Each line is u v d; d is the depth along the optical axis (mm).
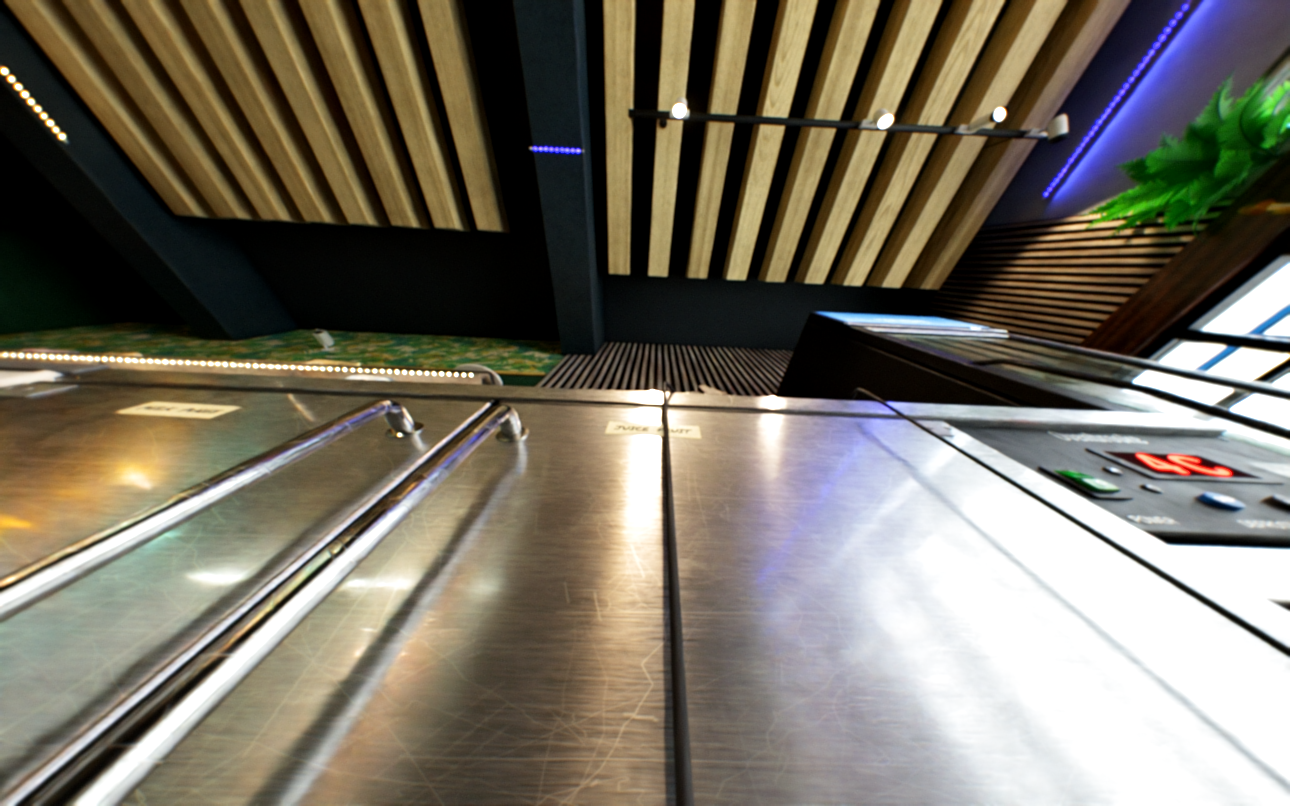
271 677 108
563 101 1460
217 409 281
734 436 278
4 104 1504
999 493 220
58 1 1454
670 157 1708
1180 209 1257
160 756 71
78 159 1654
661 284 2451
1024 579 157
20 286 2265
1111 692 115
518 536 168
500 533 169
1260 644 133
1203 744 103
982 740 101
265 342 2344
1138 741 103
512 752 94
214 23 1428
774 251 2006
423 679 109
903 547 172
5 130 1567
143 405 281
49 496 179
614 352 2460
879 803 88
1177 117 1353
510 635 123
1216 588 157
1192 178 1207
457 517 178
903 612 139
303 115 1627
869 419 323
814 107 1600
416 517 176
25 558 144
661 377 1962
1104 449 305
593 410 314
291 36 1478
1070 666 122
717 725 102
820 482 222
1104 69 1594
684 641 124
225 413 275
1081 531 189
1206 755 100
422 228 2056
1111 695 114
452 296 2546
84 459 210
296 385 338
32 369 350
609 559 157
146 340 2257
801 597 143
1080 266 1624
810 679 114
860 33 1410
